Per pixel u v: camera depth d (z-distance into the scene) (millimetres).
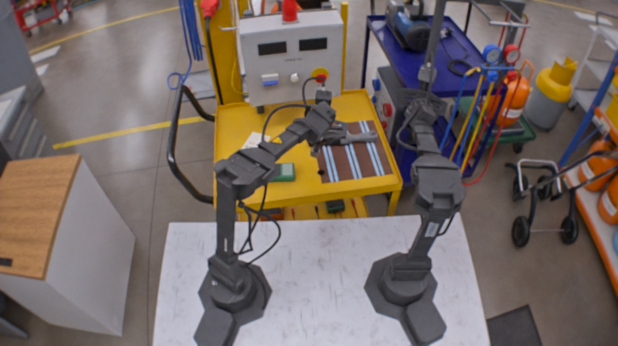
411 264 888
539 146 2431
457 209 722
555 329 1595
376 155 1343
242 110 1493
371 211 2093
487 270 1849
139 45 3268
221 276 909
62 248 1201
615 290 1610
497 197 2149
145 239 1953
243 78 2091
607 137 2025
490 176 2252
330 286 1044
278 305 1006
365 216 1836
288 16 1082
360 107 1505
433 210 704
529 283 1783
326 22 1107
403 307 992
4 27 2107
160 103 2679
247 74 1191
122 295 1688
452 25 1895
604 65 2324
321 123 933
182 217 2052
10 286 1137
